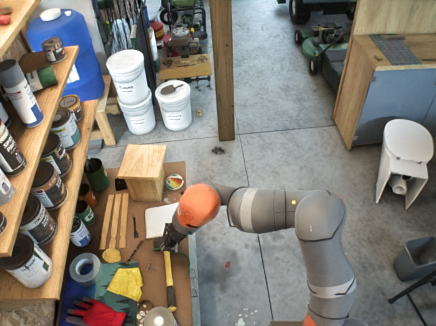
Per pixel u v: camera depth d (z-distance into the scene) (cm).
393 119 269.6
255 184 278.9
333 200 90.1
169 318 116.1
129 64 273.3
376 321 201.0
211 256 239.3
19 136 94.4
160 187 163.2
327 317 90.0
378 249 233.7
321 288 91.0
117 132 329.1
